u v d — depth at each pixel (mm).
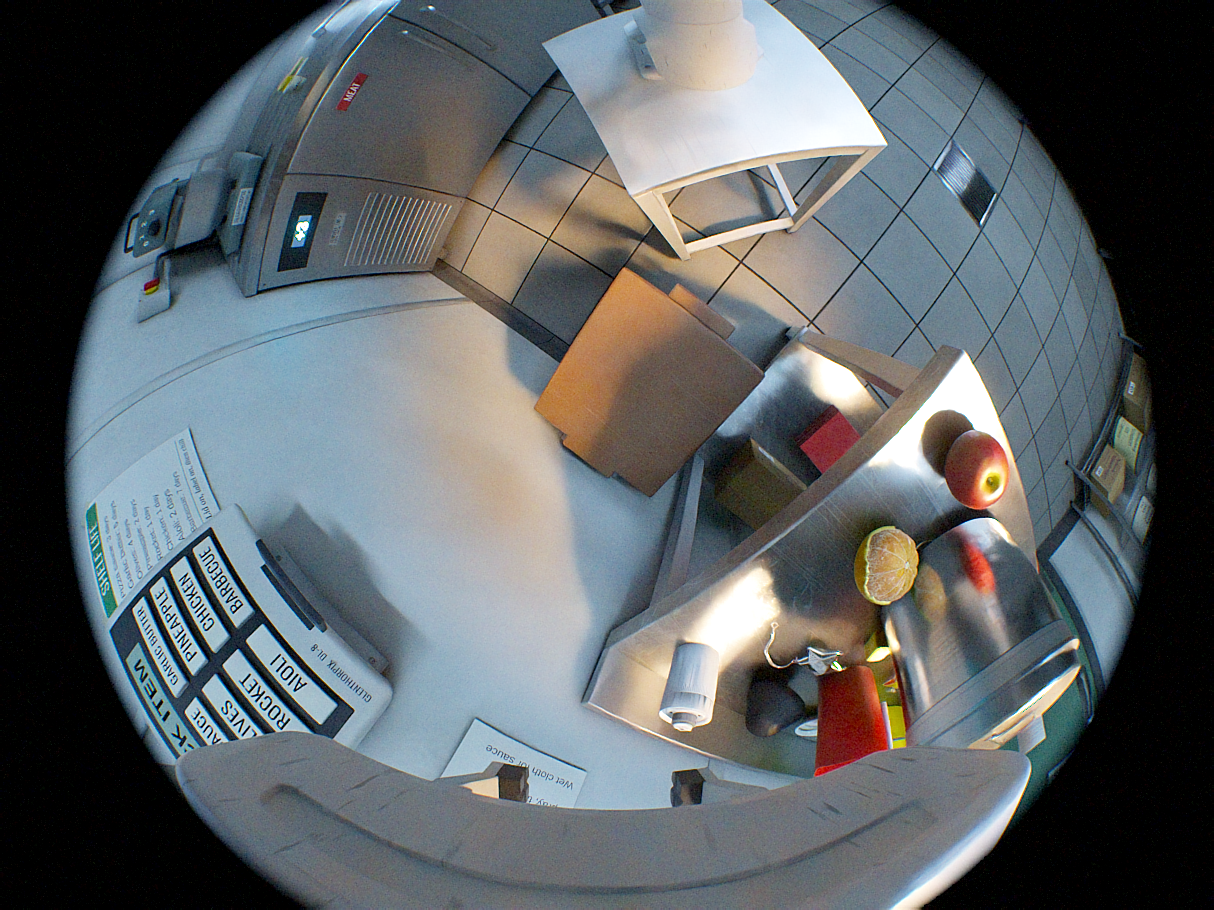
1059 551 582
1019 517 187
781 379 823
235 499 261
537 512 605
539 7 255
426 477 511
